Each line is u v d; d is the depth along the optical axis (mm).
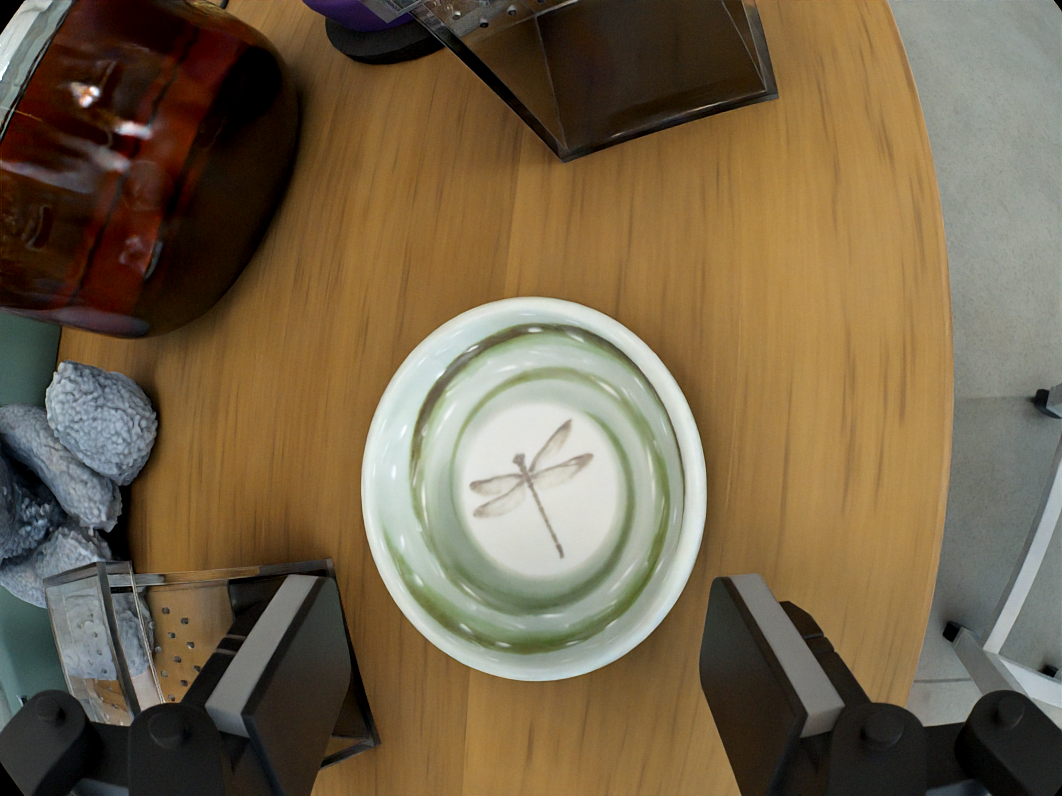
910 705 765
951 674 740
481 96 196
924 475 126
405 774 180
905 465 128
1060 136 687
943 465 124
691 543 127
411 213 203
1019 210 756
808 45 147
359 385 203
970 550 764
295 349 221
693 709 144
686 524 129
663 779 143
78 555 230
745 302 151
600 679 156
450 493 172
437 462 174
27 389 339
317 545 205
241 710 55
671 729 145
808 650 67
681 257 160
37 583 226
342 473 203
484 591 163
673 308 159
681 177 162
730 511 147
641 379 141
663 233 163
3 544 194
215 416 241
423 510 173
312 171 231
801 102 148
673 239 161
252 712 55
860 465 134
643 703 150
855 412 136
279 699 62
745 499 146
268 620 74
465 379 170
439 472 174
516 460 165
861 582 130
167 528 255
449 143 200
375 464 169
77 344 345
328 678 82
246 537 224
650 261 164
